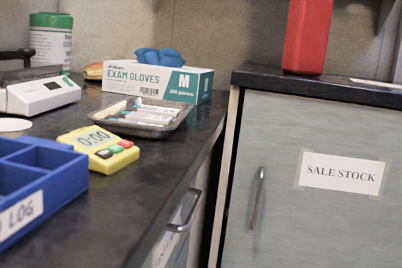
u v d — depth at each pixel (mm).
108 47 1137
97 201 307
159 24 1090
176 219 553
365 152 691
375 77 1002
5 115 552
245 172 747
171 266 570
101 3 1110
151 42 1107
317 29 732
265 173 739
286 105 702
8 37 926
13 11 927
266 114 713
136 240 256
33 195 247
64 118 571
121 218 284
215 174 1027
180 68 854
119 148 395
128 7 1096
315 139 705
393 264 728
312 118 697
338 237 739
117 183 349
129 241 253
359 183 706
